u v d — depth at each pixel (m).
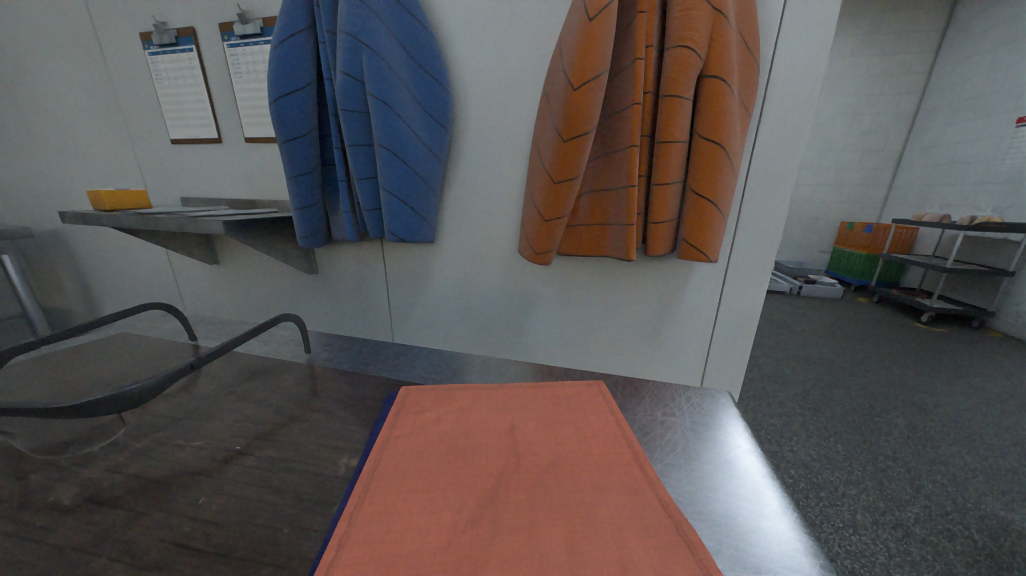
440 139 0.841
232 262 1.237
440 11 0.812
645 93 0.630
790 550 0.170
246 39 0.950
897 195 3.985
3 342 1.598
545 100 0.698
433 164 0.835
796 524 0.183
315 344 0.378
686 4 0.555
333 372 0.320
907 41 3.682
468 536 0.169
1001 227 2.615
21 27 1.150
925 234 3.582
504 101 0.838
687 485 0.206
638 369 0.966
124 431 0.238
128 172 1.230
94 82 1.143
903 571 0.988
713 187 0.619
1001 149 2.952
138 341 0.373
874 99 3.892
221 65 1.003
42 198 1.397
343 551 0.161
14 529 0.170
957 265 3.020
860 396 1.857
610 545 0.162
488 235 0.956
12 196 1.443
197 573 0.153
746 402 1.780
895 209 3.993
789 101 0.700
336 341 0.387
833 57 3.870
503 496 0.189
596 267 0.906
